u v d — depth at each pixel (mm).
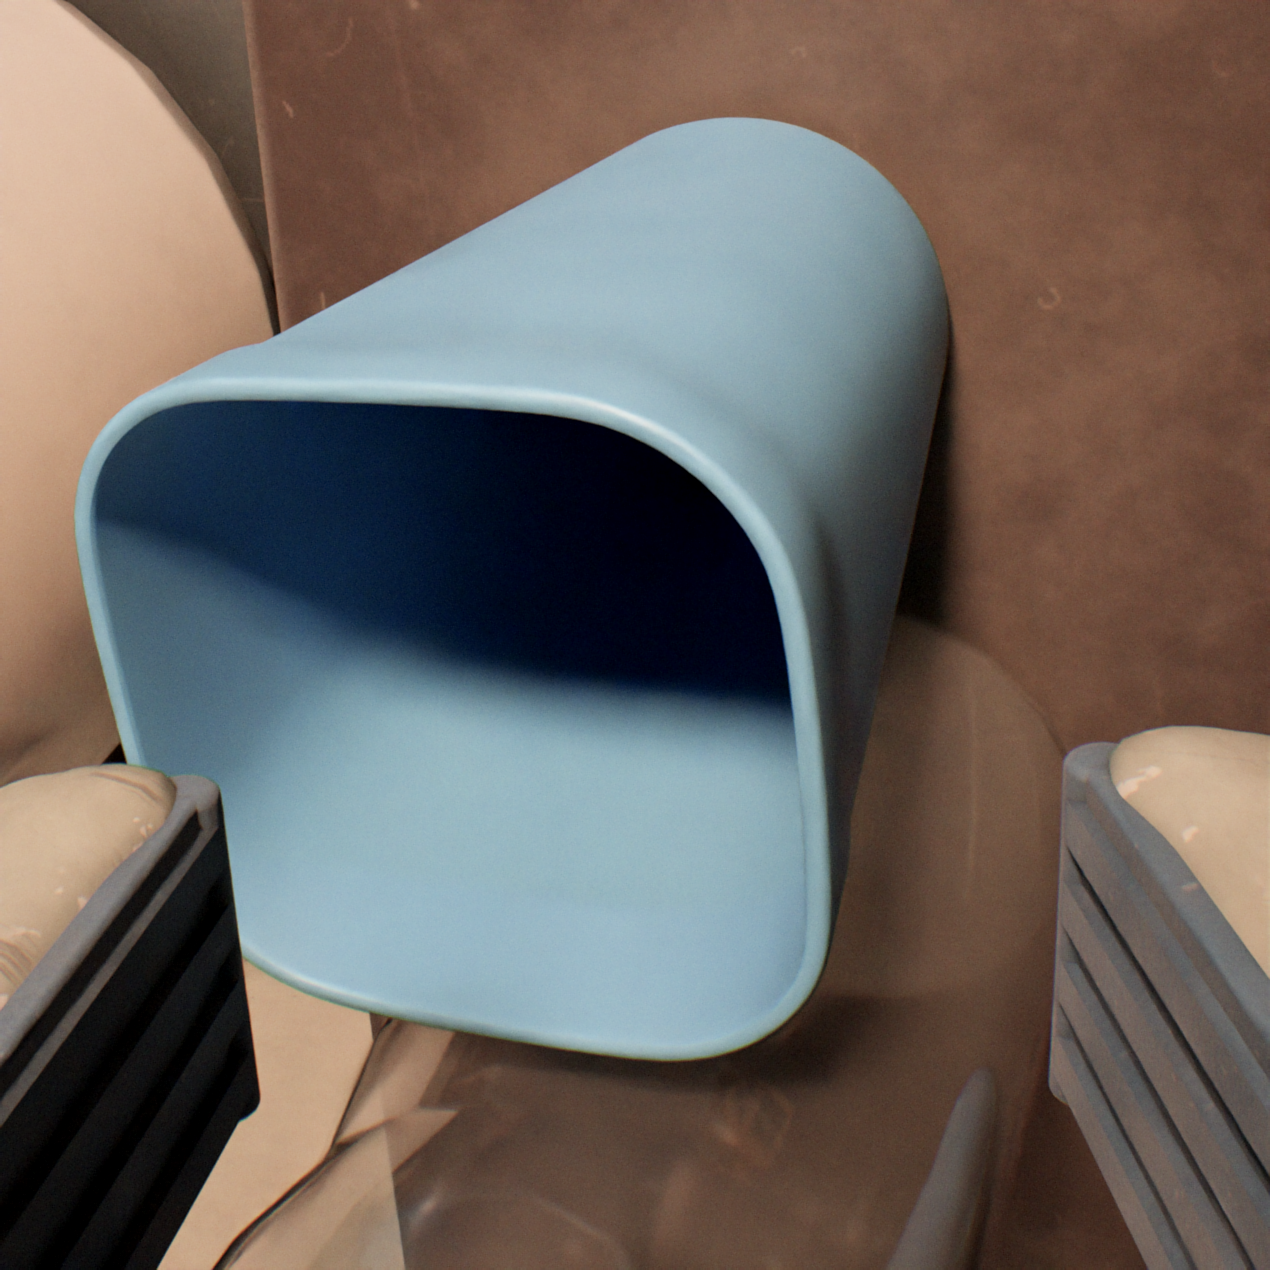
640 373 136
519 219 186
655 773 180
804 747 130
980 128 213
